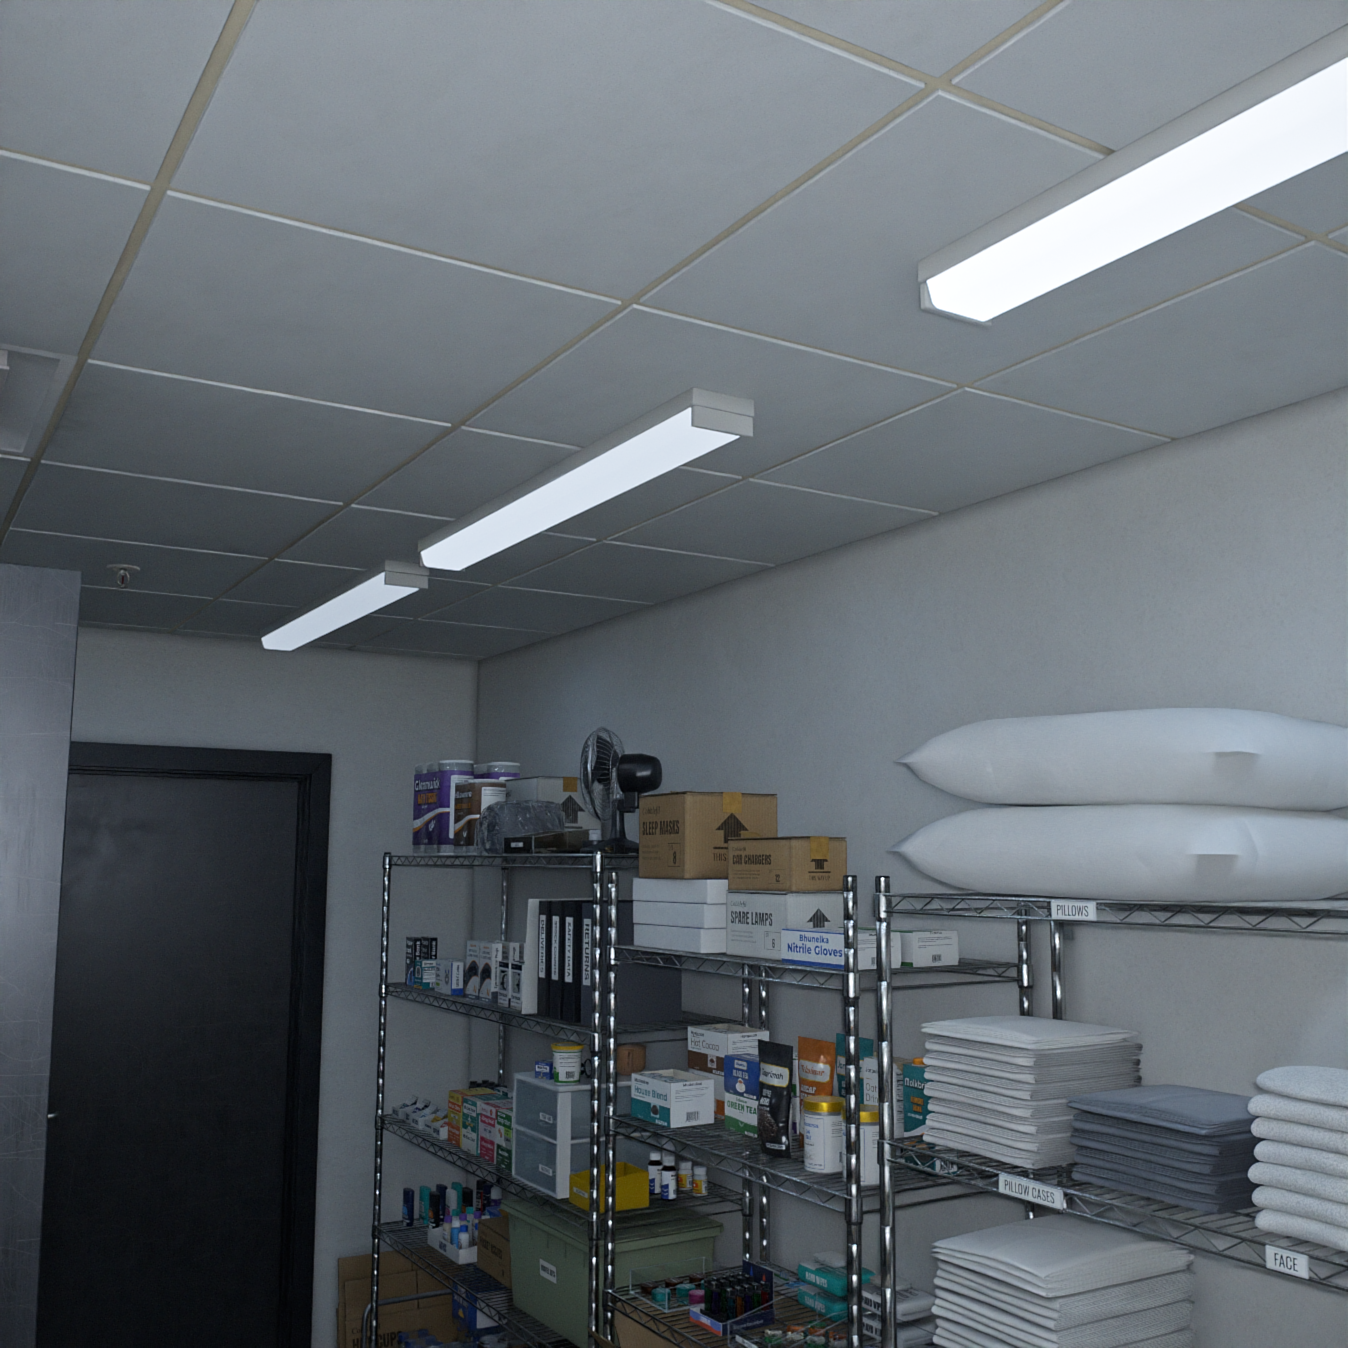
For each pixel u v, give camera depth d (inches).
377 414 89.58
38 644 51.11
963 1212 106.56
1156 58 49.35
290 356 79.27
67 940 172.29
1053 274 62.09
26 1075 49.18
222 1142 177.10
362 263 66.87
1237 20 47.02
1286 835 72.17
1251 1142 70.74
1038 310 72.20
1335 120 48.87
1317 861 72.68
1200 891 70.97
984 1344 82.30
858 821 121.51
